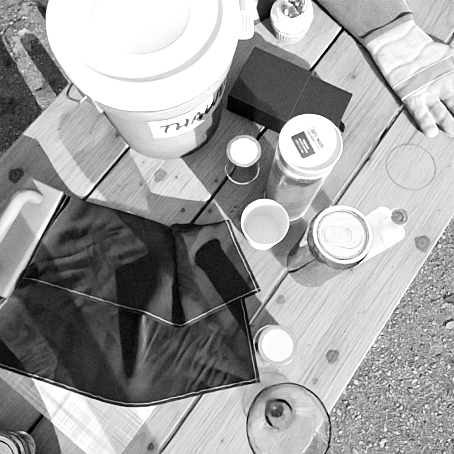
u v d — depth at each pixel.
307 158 0.426
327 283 0.570
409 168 0.608
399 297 0.563
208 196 0.603
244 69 0.602
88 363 0.546
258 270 0.576
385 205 0.595
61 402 0.536
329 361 0.545
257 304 0.564
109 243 0.584
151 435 0.527
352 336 0.552
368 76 0.646
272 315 0.560
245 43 0.665
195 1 0.451
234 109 0.621
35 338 0.555
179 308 0.560
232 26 0.438
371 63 0.652
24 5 1.653
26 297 0.571
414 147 0.616
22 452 0.474
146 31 0.443
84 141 0.628
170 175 0.612
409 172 0.607
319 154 0.427
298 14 0.622
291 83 0.599
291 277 0.572
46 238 0.570
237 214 0.596
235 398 0.536
